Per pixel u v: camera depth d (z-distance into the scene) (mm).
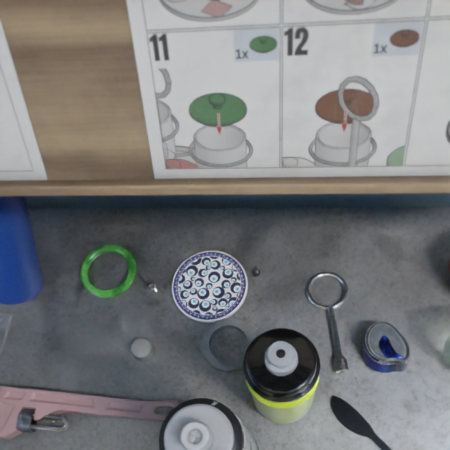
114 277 747
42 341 733
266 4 311
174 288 722
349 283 705
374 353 647
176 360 703
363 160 365
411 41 315
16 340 737
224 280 717
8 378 723
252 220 747
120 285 730
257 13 314
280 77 336
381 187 364
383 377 666
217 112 354
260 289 717
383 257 709
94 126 371
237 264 721
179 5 316
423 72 325
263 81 339
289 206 785
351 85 334
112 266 752
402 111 341
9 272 679
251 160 374
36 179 402
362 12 308
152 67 341
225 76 339
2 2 326
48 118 371
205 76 341
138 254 752
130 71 344
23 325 743
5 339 739
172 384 694
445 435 638
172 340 711
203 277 722
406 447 639
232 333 704
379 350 647
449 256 699
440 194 730
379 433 648
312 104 344
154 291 734
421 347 670
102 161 387
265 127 357
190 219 758
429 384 657
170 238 754
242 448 430
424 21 307
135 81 348
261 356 503
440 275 693
